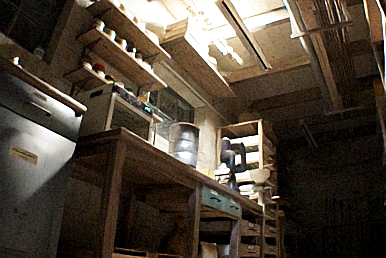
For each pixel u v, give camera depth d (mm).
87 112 1646
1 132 1010
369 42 3252
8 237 948
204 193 1946
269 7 3099
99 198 2001
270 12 3108
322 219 5736
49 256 1079
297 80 4279
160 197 2106
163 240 2005
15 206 1004
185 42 2876
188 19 2957
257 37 3549
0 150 995
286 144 6110
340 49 2921
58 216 1163
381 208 5155
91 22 2049
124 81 2438
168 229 2586
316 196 5999
